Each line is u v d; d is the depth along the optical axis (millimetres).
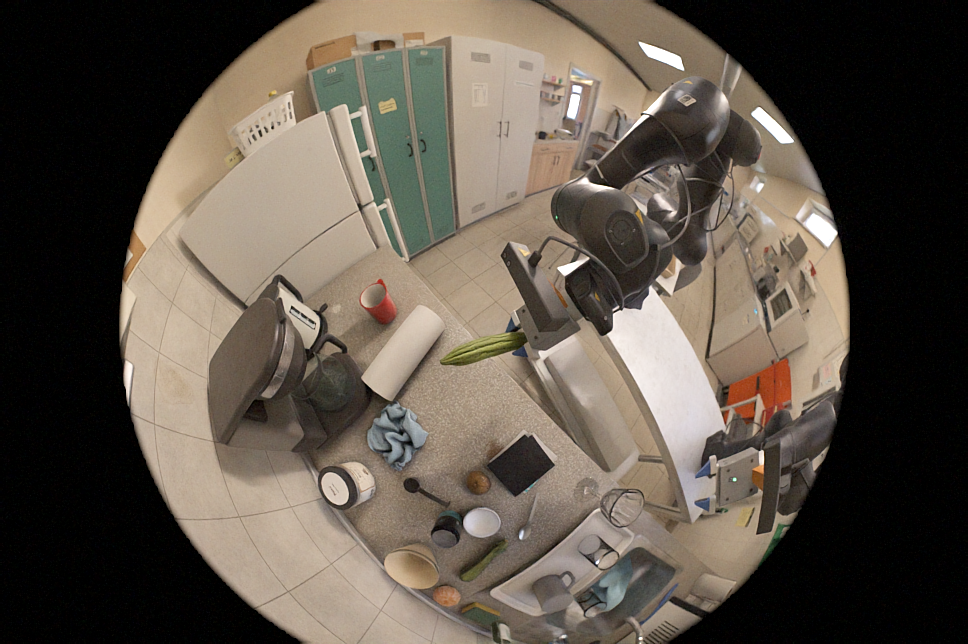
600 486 368
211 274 240
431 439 428
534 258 230
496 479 390
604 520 317
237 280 322
